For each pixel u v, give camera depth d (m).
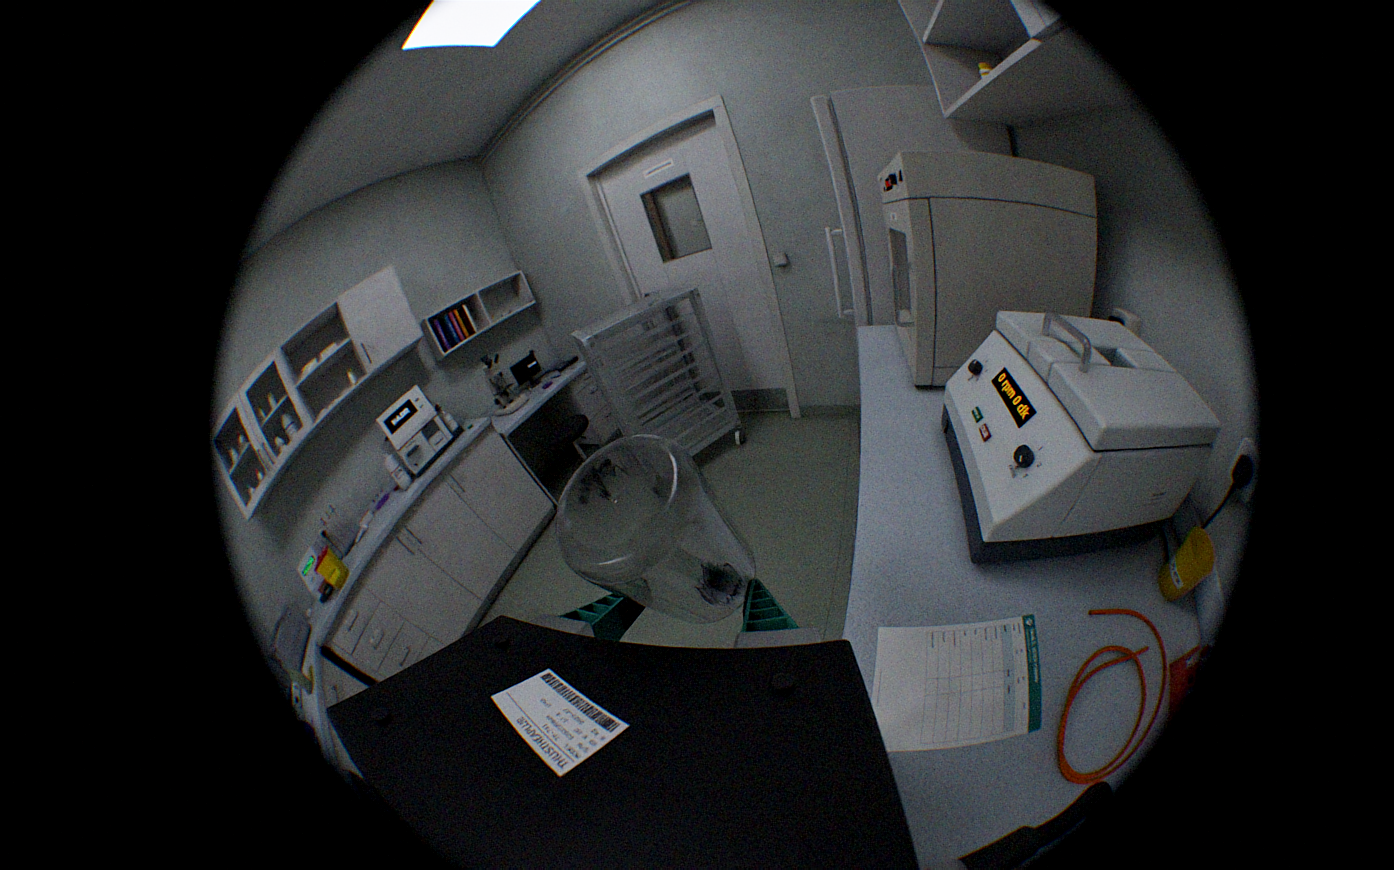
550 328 2.412
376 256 0.894
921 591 0.303
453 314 1.519
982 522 0.275
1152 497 0.122
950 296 0.466
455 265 1.536
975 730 0.146
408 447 1.082
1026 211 0.295
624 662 0.068
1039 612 0.207
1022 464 0.229
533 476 1.822
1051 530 0.215
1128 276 0.211
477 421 1.512
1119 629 0.113
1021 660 0.178
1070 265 0.302
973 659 0.211
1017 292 0.397
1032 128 0.288
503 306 2.020
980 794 0.080
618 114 1.124
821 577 1.208
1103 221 0.224
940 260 0.434
